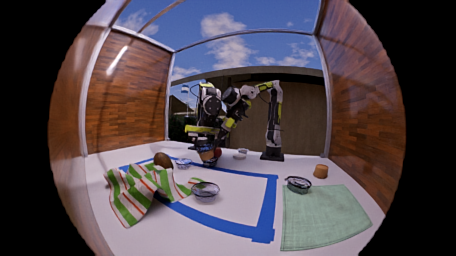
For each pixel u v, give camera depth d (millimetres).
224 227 188
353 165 282
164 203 240
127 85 638
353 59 201
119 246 54
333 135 534
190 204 258
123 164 408
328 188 265
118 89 568
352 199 154
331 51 378
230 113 491
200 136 872
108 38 284
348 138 357
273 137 626
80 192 56
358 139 268
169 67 1020
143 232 124
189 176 420
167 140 1087
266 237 151
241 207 258
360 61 156
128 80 635
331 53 388
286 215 203
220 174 457
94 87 356
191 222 193
